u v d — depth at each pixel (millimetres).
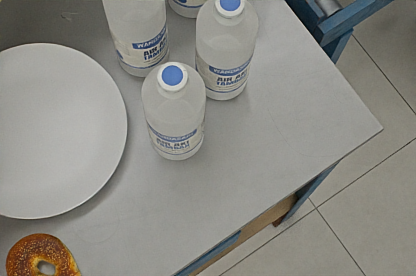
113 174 1017
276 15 1095
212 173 1020
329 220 1861
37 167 1009
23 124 1027
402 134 1934
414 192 1888
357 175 1898
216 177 1019
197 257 986
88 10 1091
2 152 1014
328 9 1157
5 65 1045
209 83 991
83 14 1088
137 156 1025
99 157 1012
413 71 1989
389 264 1831
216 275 1813
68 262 958
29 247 955
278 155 1030
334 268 1825
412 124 1943
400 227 1860
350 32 1201
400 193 1886
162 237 992
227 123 1043
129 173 1018
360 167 1904
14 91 1041
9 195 993
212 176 1019
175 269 980
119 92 1026
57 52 1048
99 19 1087
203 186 1015
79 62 1046
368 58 1997
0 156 1012
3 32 1077
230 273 1815
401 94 1968
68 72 1049
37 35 1077
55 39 1075
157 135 915
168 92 799
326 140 1039
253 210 1006
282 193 1014
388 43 2012
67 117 1031
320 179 1352
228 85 985
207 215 1003
